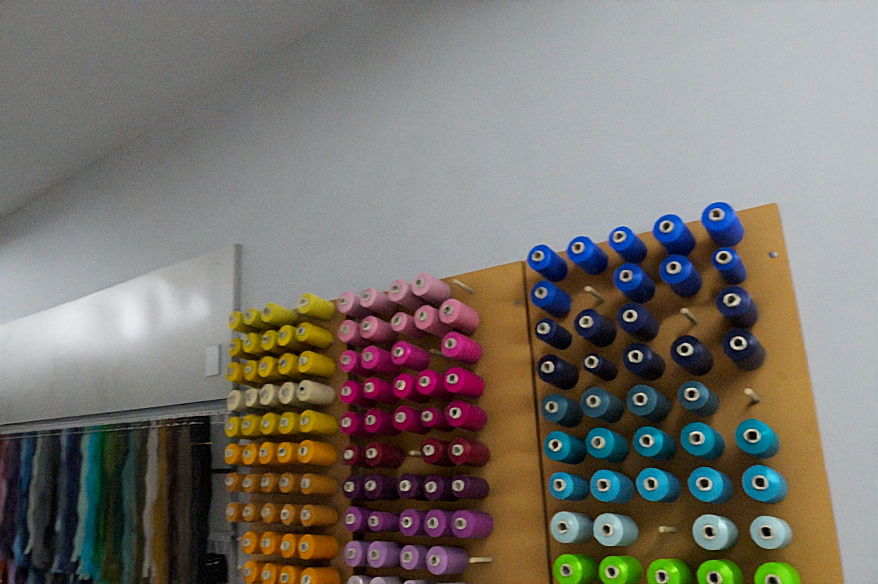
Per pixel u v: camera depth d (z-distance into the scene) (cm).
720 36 72.4
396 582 80.7
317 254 107.1
